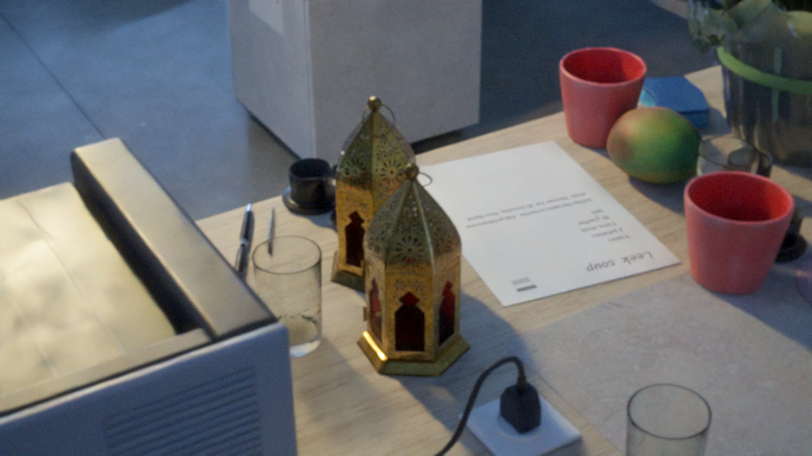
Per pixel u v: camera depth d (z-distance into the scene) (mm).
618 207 1443
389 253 1132
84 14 4400
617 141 1461
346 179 1258
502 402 1114
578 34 4209
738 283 1281
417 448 1106
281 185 3382
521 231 1402
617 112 1526
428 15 3300
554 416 1131
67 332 935
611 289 1308
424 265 1133
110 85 3915
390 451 1103
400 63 3325
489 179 1500
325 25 3150
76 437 830
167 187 3379
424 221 1127
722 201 1329
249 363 878
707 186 1317
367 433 1123
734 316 1264
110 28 4293
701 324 1254
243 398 890
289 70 3306
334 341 1238
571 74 1582
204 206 3294
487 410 1139
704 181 1313
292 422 927
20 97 3851
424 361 1191
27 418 805
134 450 859
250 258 1364
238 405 890
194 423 878
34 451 817
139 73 3986
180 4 4468
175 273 941
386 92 3345
